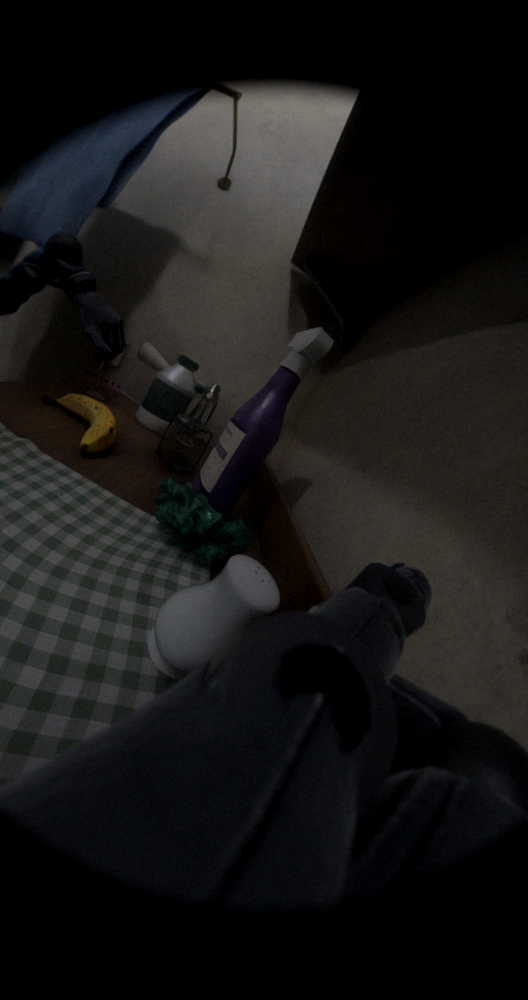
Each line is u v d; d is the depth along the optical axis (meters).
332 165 0.175
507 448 0.109
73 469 0.196
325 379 0.590
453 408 0.164
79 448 0.217
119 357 0.529
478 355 0.154
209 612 0.091
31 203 0.170
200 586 0.105
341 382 0.460
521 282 0.119
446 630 0.099
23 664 0.064
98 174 0.179
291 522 0.270
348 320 0.490
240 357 0.587
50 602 0.095
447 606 0.106
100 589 0.124
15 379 0.488
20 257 0.330
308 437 0.469
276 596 0.097
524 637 0.064
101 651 0.095
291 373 0.259
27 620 0.079
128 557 0.162
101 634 0.102
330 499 0.279
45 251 0.195
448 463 0.149
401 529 0.164
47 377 0.513
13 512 0.114
